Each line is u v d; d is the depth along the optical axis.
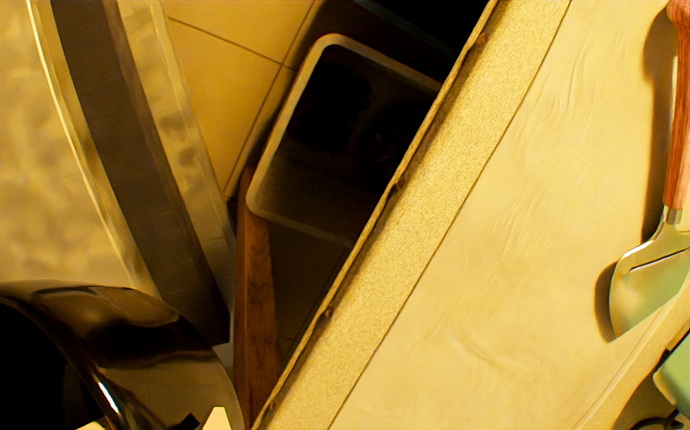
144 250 0.918
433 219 0.261
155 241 0.914
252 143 1.121
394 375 0.303
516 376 0.324
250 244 0.802
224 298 1.110
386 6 1.029
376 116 1.125
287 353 1.399
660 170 0.272
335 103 1.079
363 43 1.063
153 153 0.856
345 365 0.295
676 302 0.332
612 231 0.284
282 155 1.130
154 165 0.852
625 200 0.276
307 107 1.040
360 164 1.160
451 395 0.320
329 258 1.284
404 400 0.315
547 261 0.285
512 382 0.326
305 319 1.356
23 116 0.342
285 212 0.900
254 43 1.024
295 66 1.061
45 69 0.331
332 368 0.294
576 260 0.289
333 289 0.291
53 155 0.362
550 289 0.295
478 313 0.292
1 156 0.351
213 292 1.032
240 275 0.740
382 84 1.105
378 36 1.061
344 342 0.287
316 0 1.005
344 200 1.073
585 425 0.377
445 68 1.117
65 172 0.370
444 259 0.271
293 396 0.301
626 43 0.232
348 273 0.286
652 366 0.362
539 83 0.236
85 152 0.391
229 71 1.041
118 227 0.429
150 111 0.898
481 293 0.286
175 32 0.983
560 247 0.282
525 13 0.220
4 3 0.297
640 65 0.239
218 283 1.091
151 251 0.922
